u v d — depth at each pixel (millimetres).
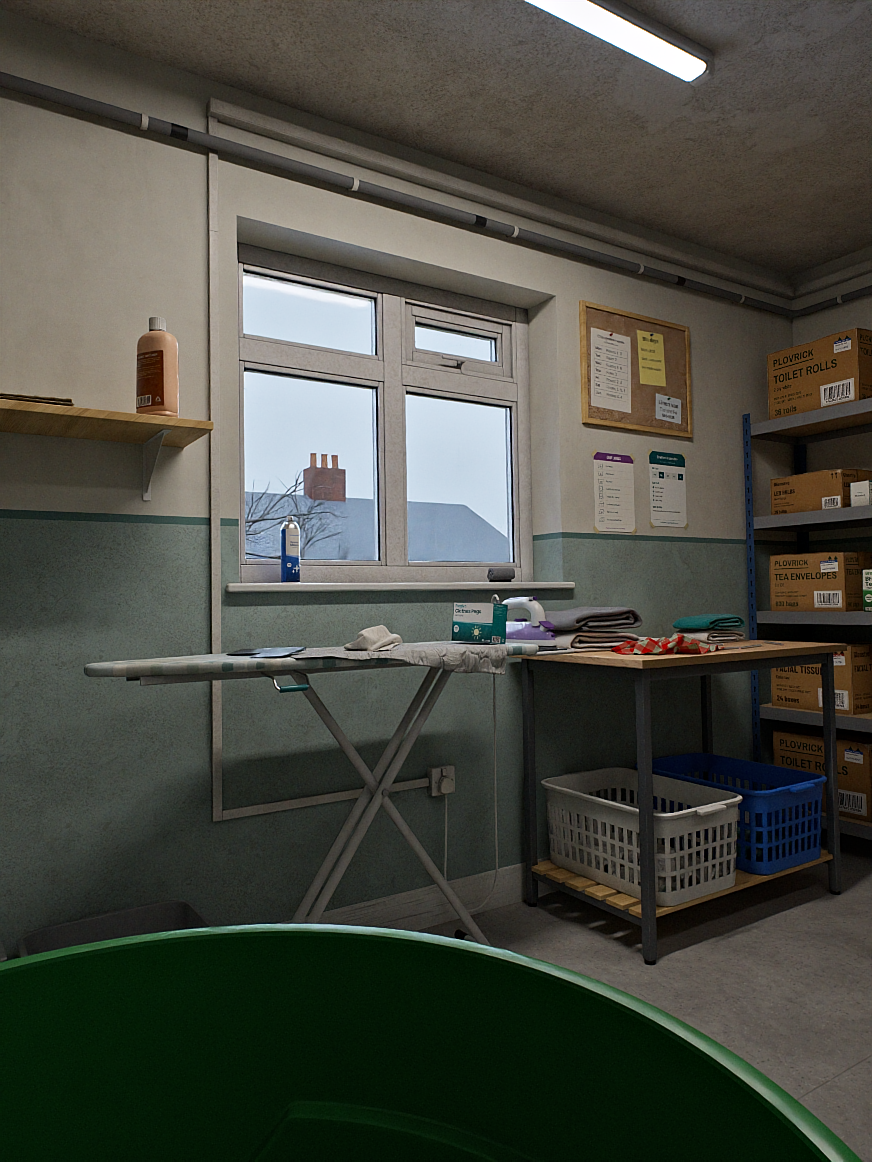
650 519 3129
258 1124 589
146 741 2074
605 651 2550
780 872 2549
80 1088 562
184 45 2100
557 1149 514
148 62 2148
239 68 2194
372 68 2203
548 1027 523
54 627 1968
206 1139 585
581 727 2890
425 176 2570
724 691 3327
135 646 2069
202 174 2216
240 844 2196
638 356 3115
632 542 3070
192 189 2199
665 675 2292
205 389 2195
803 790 2554
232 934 597
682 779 2729
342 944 593
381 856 2430
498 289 2844
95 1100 565
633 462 3091
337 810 2357
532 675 2674
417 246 2591
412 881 2485
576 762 2870
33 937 1843
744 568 3432
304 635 2324
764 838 2512
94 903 1991
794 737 3276
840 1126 1531
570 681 2870
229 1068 590
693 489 3274
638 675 2246
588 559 2942
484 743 2655
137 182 2119
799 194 2941
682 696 3187
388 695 2466
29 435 1955
